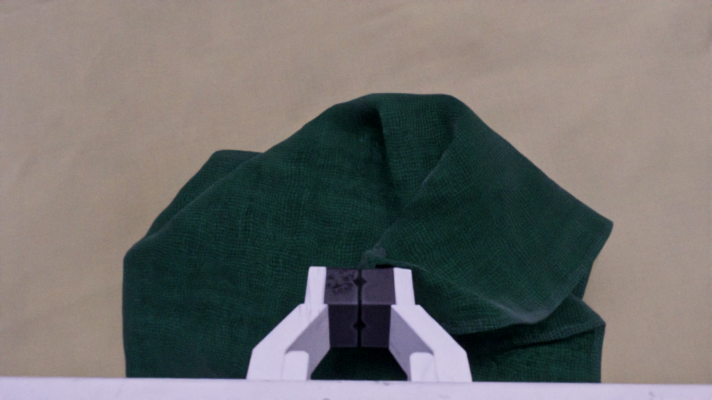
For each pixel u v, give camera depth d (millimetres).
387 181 186
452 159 168
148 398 104
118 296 208
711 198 203
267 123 223
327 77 226
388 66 226
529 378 186
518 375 186
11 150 227
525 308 168
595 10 226
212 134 223
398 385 108
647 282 197
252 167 191
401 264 151
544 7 228
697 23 221
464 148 169
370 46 229
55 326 206
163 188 218
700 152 208
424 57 226
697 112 212
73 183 221
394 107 178
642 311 194
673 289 195
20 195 222
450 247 173
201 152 221
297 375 118
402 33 229
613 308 195
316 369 176
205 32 236
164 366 193
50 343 205
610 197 206
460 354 123
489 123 216
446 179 168
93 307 208
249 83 228
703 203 203
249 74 229
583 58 221
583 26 224
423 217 168
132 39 237
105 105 230
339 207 184
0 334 207
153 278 191
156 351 192
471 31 227
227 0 239
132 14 240
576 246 185
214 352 182
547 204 186
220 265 186
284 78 227
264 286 181
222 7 238
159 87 230
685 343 191
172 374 193
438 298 151
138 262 192
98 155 224
